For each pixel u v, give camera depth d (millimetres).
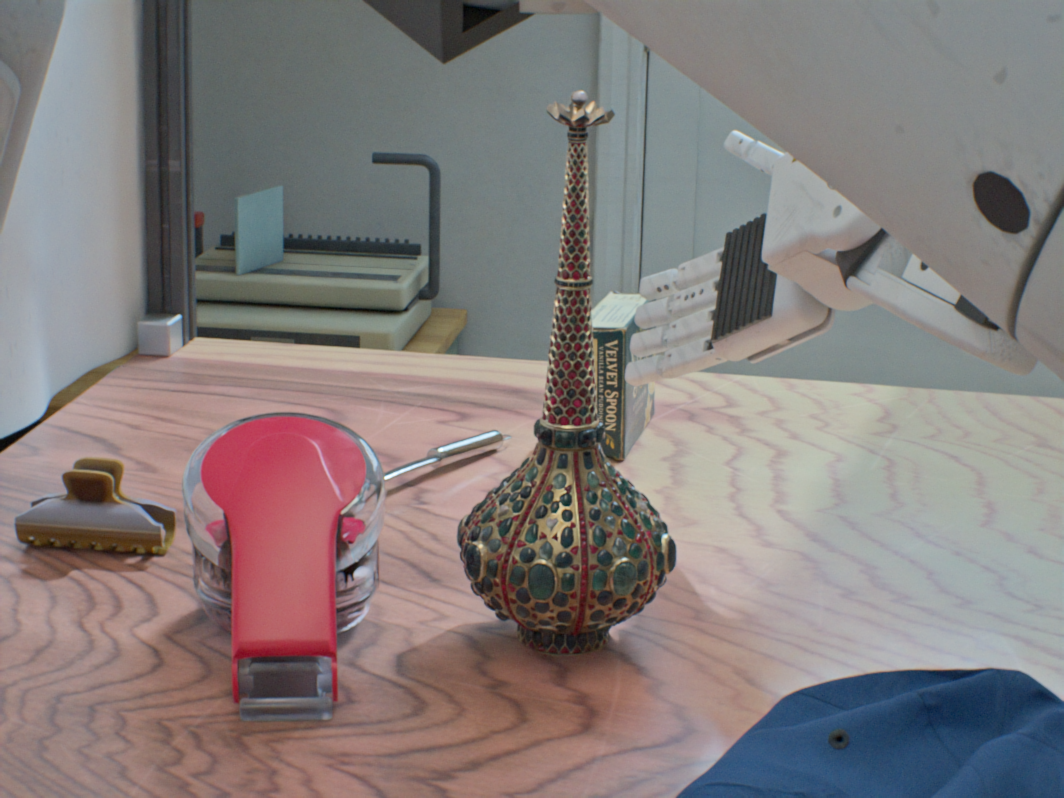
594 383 944
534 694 922
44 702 894
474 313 2870
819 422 1350
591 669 951
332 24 2773
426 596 1035
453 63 2765
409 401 1375
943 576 1077
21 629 974
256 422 981
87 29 1367
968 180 156
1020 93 148
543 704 912
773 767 746
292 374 1434
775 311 1085
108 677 924
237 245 2605
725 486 1216
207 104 2835
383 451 1267
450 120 2790
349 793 822
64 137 1348
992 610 1030
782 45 167
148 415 1329
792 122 176
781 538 1130
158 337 1468
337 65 2790
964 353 2790
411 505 1170
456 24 204
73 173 1372
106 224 1427
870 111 161
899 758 750
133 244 1472
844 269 984
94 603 1011
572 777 842
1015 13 145
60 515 1070
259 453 957
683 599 1039
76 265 1393
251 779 831
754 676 946
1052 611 1029
